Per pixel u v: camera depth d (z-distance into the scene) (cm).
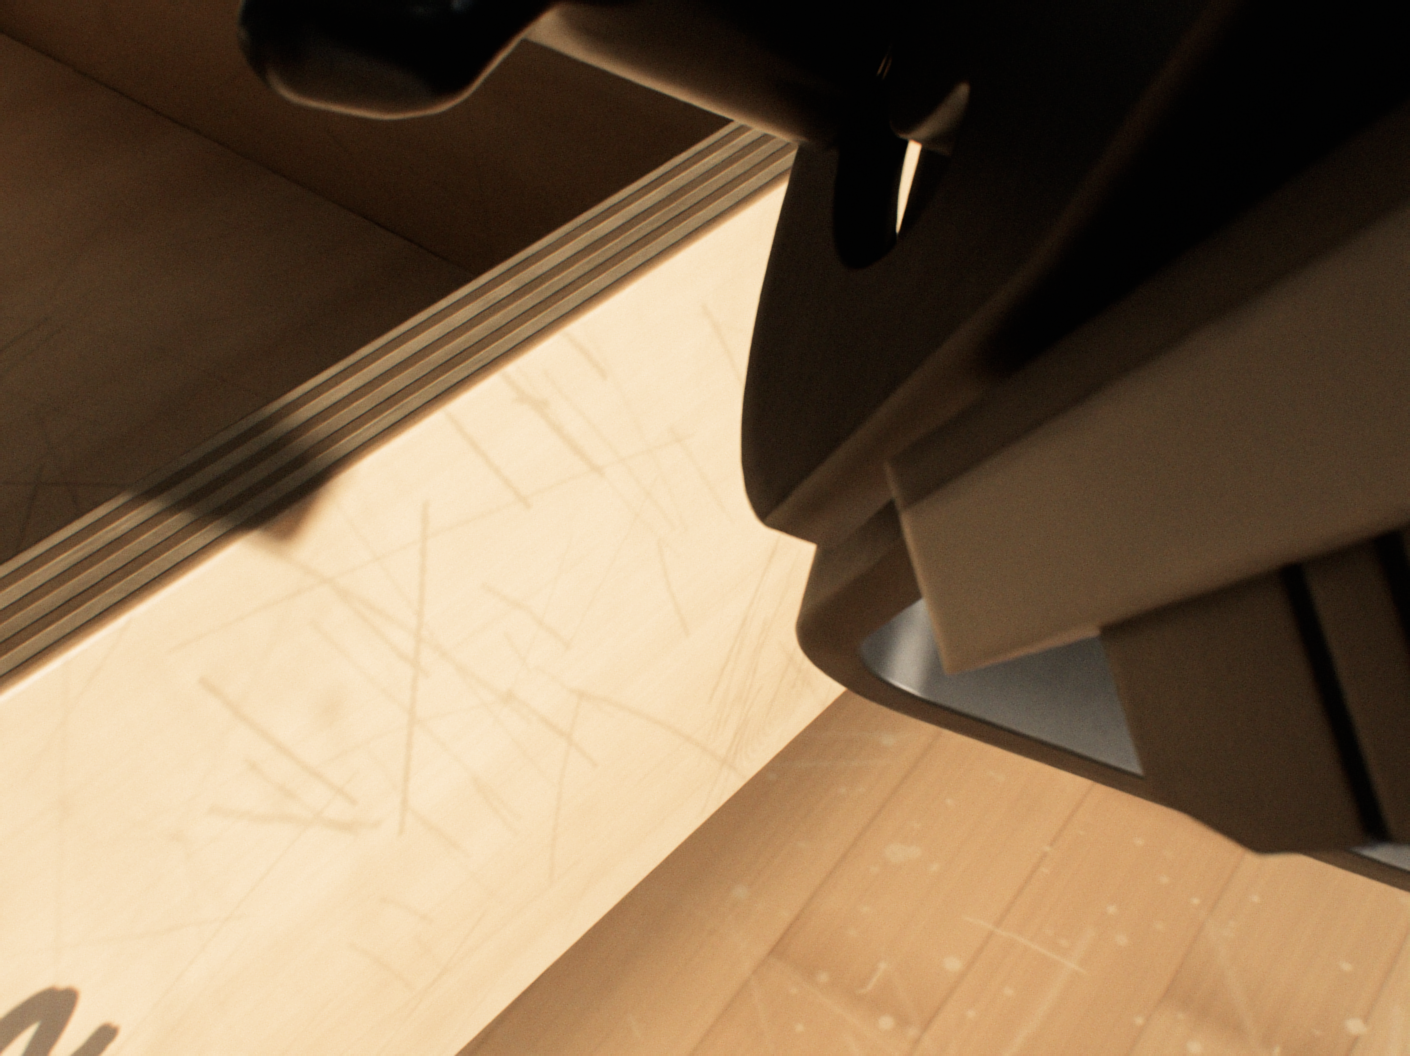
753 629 22.6
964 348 6.2
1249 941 24.3
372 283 31.2
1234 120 5.2
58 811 14.7
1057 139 5.8
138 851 15.7
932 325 6.4
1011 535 5.3
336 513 15.8
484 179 30.1
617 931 24.2
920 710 9.6
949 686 9.6
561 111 28.2
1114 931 24.4
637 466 19.1
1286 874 25.1
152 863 15.9
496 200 30.2
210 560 14.9
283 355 29.7
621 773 21.6
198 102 34.0
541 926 21.6
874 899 24.6
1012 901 24.7
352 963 18.9
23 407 28.6
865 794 25.9
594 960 23.8
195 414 28.6
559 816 20.9
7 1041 15.4
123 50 34.7
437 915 19.7
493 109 29.1
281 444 15.9
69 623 14.3
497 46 7.7
